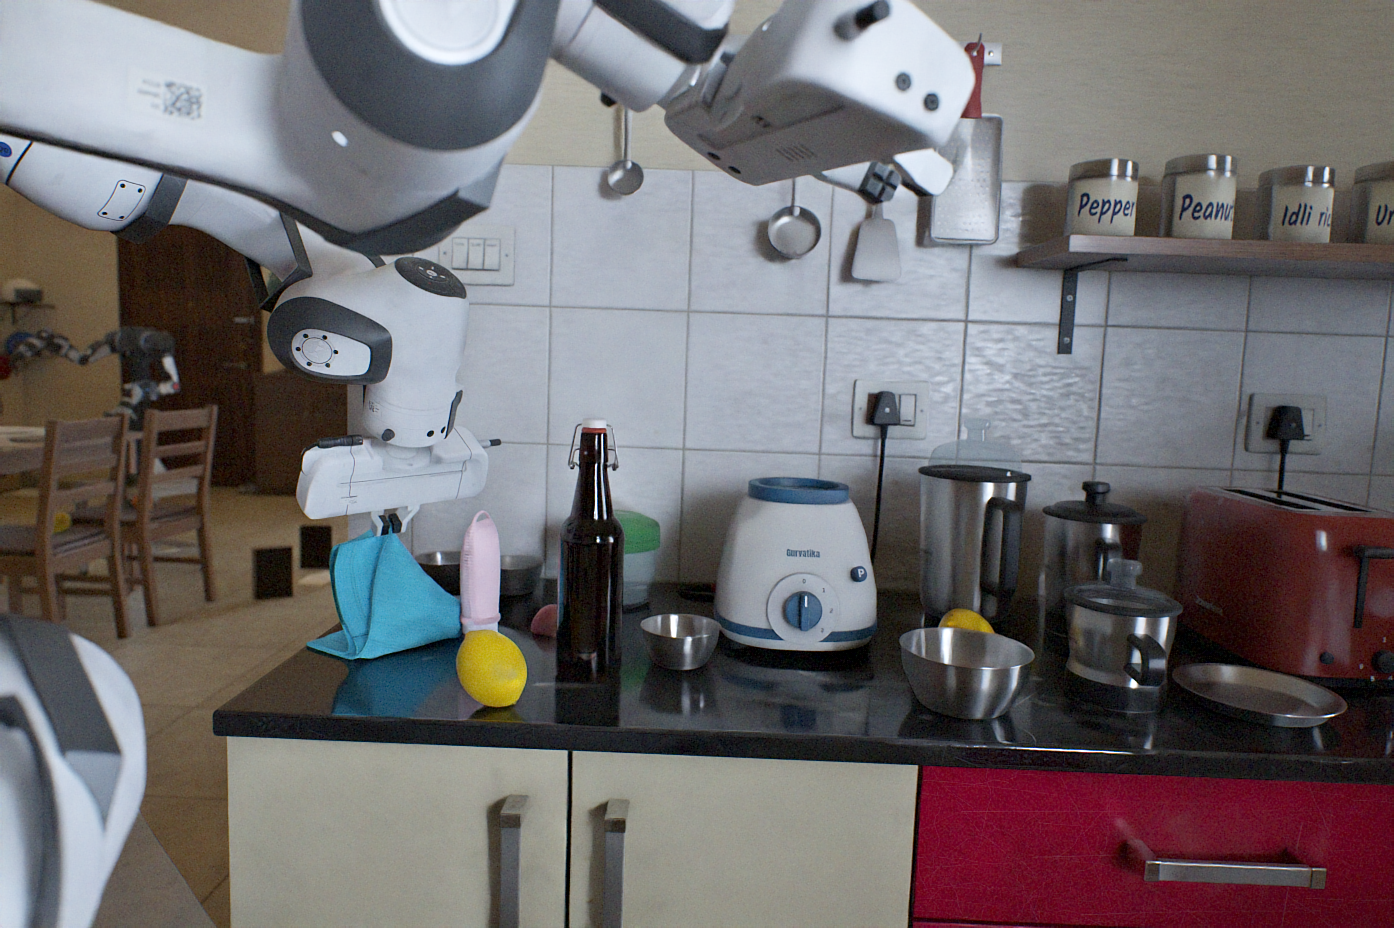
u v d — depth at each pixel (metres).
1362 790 0.850
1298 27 1.284
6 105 0.359
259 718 0.839
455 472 1.035
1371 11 1.280
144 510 3.787
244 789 0.869
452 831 0.870
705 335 1.339
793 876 0.869
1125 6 1.285
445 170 0.365
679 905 0.874
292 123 0.382
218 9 4.420
